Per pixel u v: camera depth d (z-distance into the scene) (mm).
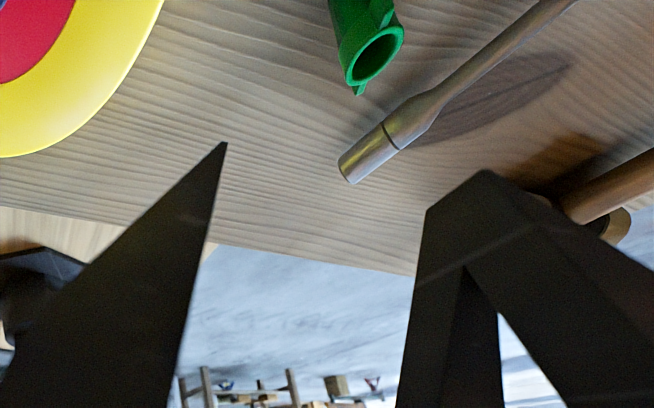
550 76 121
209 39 102
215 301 1900
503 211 51
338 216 186
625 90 128
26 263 389
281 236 200
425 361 62
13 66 84
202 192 51
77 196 158
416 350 64
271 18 98
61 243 370
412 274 259
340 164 137
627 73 122
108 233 360
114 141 132
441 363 59
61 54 83
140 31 79
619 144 153
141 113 122
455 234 59
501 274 51
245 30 101
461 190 58
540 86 124
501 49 99
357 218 189
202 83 114
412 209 185
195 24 98
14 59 83
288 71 112
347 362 3577
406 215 190
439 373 59
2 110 94
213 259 1488
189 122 127
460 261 57
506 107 131
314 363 3508
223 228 189
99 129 127
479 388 58
